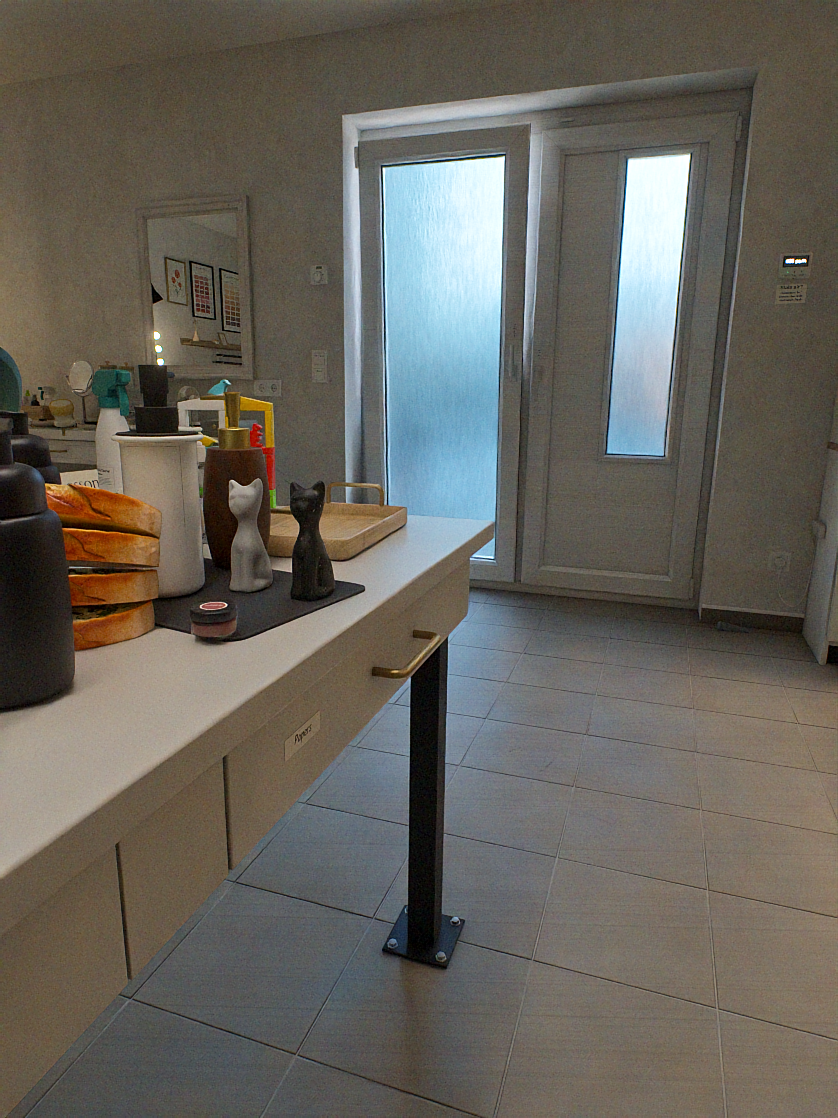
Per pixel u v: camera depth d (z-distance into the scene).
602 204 3.090
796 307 2.766
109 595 0.566
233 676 0.513
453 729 2.093
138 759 0.396
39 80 3.624
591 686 2.418
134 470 0.659
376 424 3.567
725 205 2.925
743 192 2.864
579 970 1.221
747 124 2.861
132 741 0.416
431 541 0.993
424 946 1.261
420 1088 1.009
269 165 3.328
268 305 3.476
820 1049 1.079
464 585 1.073
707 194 2.942
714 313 3.019
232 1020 1.114
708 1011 1.143
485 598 3.446
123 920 0.408
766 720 2.181
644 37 2.743
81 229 3.727
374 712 0.754
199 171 3.447
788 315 2.780
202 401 1.075
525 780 1.821
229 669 0.525
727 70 2.690
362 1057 1.055
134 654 0.553
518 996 1.166
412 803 1.212
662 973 1.217
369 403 3.550
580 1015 1.132
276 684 0.514
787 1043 1.089
